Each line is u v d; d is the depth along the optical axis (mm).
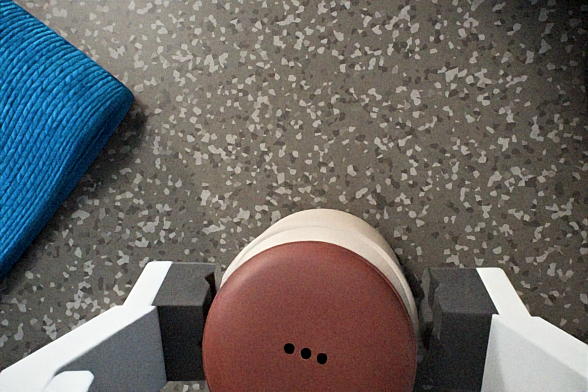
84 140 196
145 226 206
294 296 91
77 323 205
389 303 91
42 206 202
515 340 89
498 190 197
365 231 137
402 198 199
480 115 199
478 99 200
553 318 192
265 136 205
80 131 195
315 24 207
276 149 205
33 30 201
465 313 93
